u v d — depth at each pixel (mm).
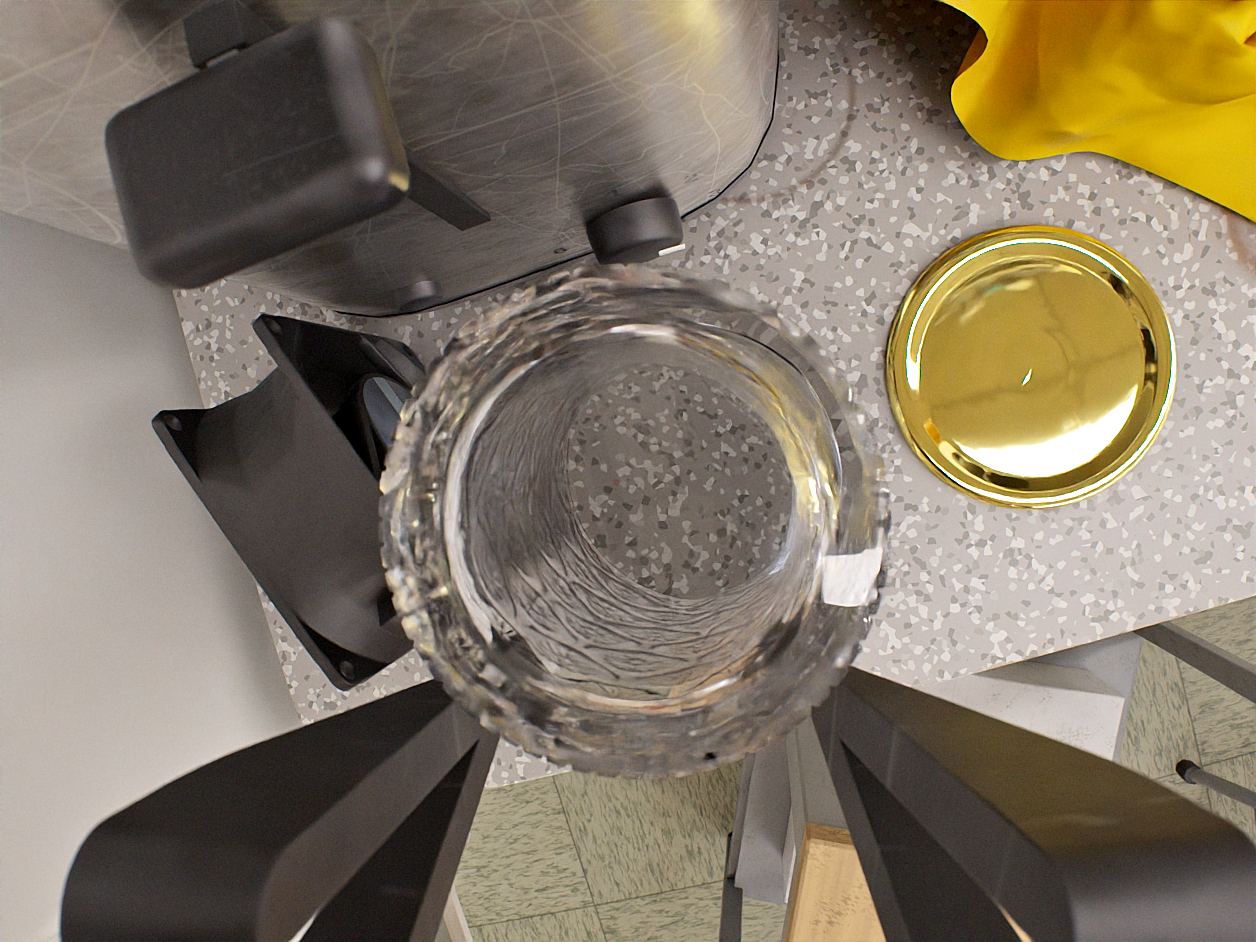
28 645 202
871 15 225
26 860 182
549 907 1225
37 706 199
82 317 253
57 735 202
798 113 230
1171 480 219
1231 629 1047
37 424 224
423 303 210
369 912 100
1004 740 92
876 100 226
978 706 866
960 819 82
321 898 75
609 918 1210
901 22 224
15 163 102
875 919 325
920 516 231
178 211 84
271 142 82
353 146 81
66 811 197
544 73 122
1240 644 1046
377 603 183
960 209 224
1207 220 214
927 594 232
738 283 235
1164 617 221
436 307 235
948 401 226
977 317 224
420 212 160
